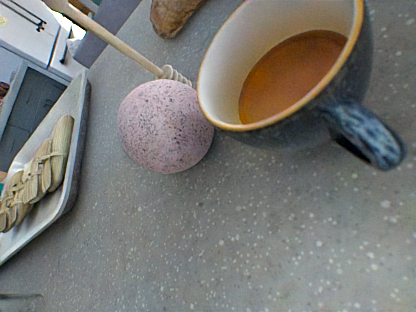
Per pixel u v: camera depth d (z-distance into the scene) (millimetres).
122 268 189
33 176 347
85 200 276
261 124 77
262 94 116
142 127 129
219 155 160
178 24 239
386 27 115
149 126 127
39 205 377
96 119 338
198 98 103
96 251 224
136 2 1719
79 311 210
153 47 289
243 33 114
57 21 2661
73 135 311
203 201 156
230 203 142
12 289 340
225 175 151
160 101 129
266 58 121
